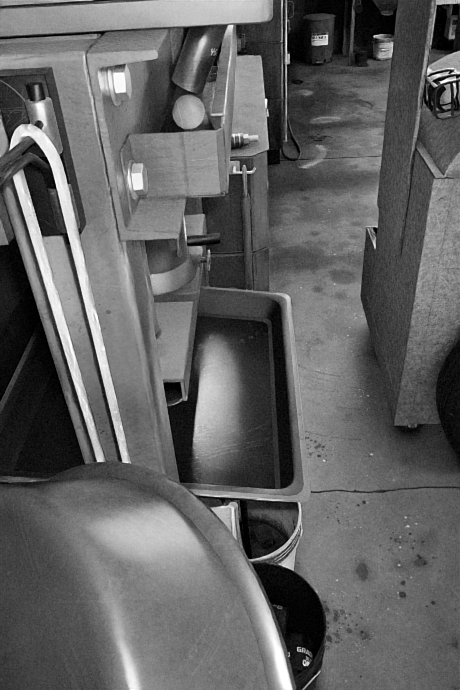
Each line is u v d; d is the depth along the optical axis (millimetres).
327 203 3967
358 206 3906
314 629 1471
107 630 302
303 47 7303
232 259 1487
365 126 5148
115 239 535
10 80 433
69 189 476
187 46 791
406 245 1914
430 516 1998
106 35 480
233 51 857
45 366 1144
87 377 637
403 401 2080
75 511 361
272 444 1054
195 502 409
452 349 1898
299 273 3279
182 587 343
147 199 566
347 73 6572
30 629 338
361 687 1588
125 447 609
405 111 1826
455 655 1640
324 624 1351
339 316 2937
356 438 2293
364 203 3937
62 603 329
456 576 1824
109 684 291
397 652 1655
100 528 352
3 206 518
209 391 1149
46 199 489
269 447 1048
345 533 1964
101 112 455
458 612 1735
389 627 1711
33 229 457
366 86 6126
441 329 1892
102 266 552
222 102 573
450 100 1642
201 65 799
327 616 1746
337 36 7221
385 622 1723
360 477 2143
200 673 312
